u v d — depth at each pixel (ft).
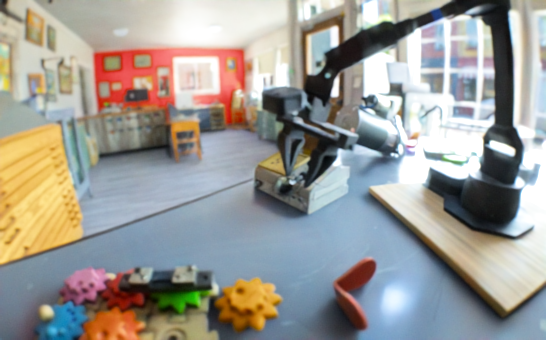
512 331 0.447
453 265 0.855
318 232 1.294
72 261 0.893
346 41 1.020
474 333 0.514
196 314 0.706
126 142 13.917
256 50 21.074
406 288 0.813
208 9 11.829
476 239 0.966
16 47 4.970
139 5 9.648
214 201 1.705
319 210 1.552
